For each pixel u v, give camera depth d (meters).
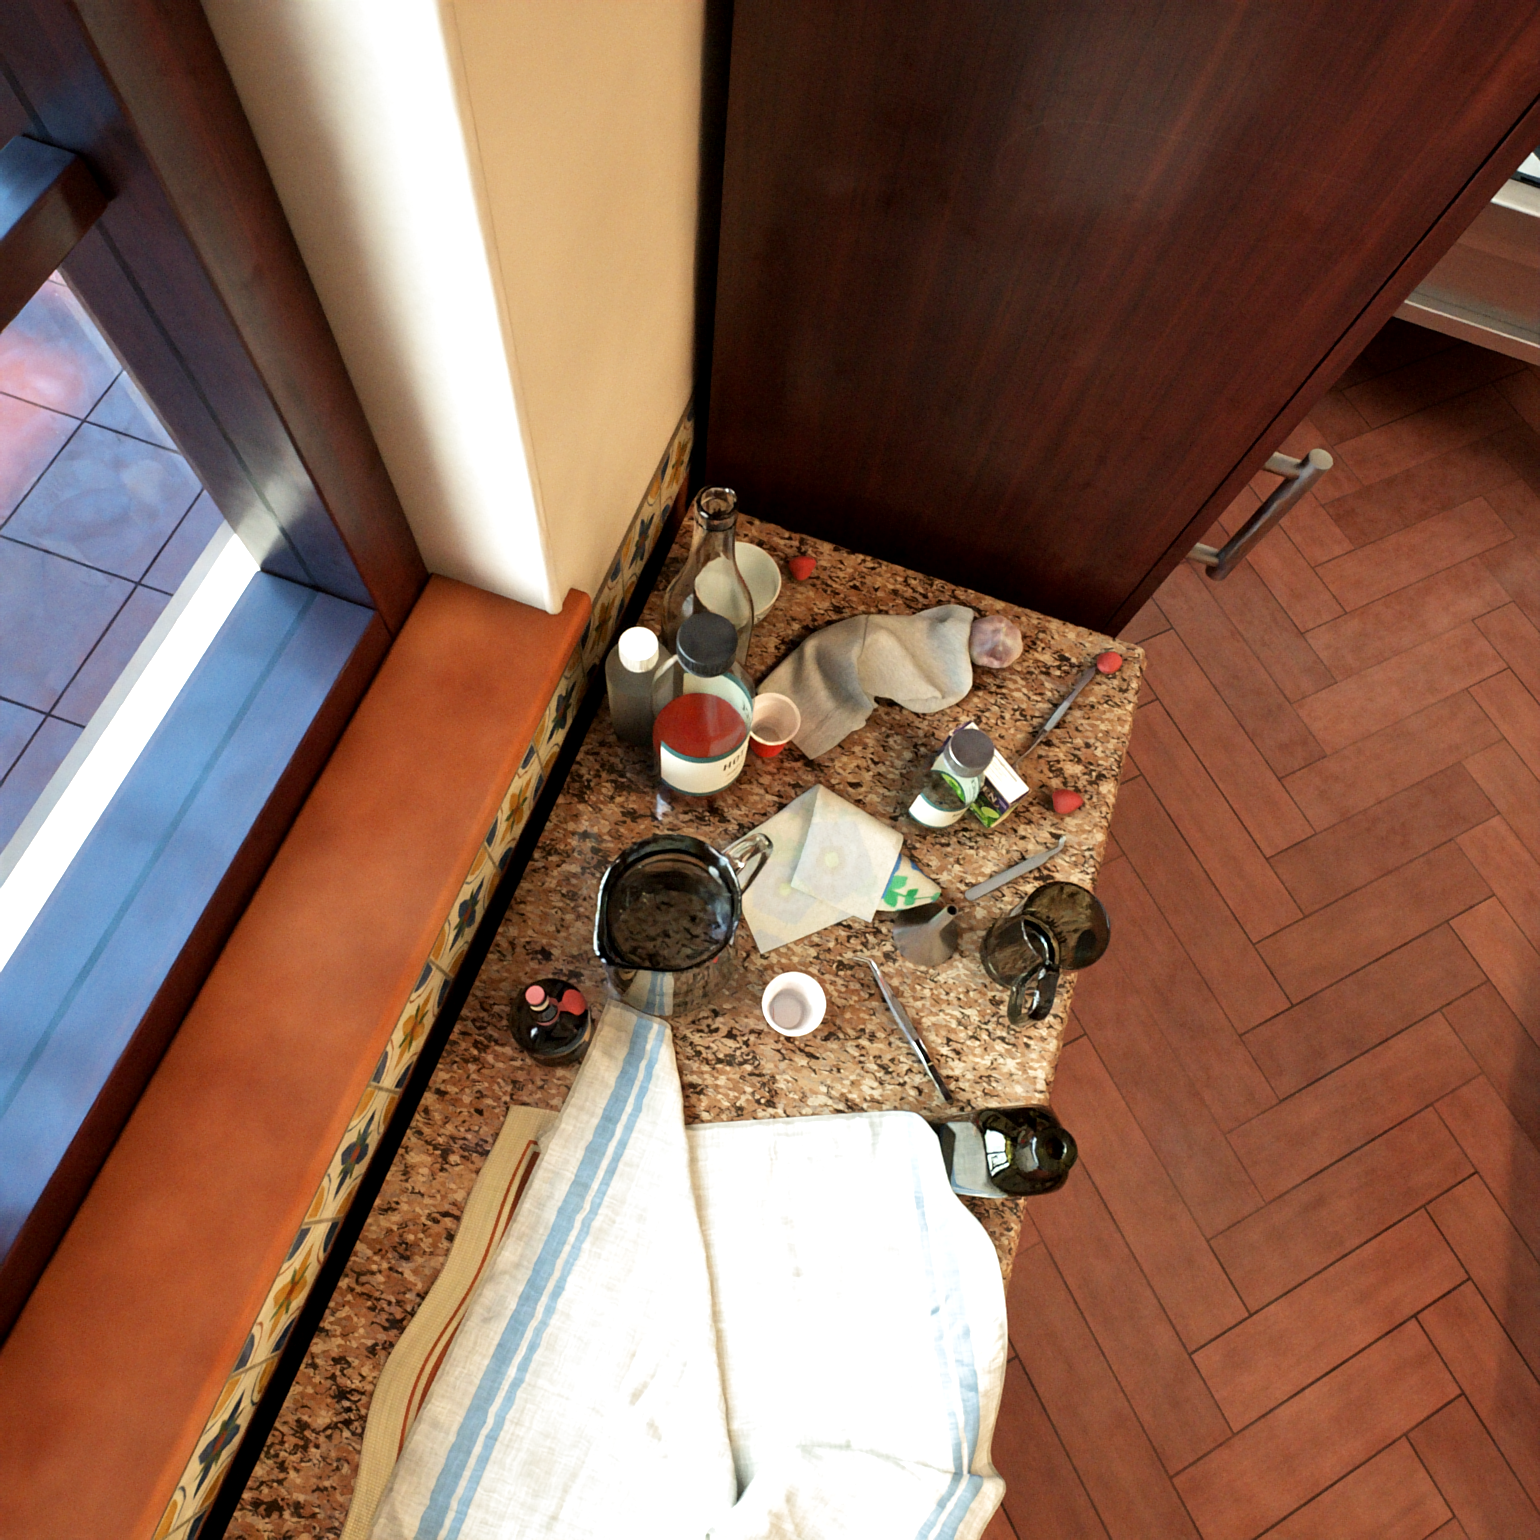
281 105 0.460
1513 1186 1.784
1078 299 0.767
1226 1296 1.680
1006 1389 1.604
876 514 1.071
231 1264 0.641
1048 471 0.935
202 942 0.686
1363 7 0.552
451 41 0.406
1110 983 1.857
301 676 0.744
